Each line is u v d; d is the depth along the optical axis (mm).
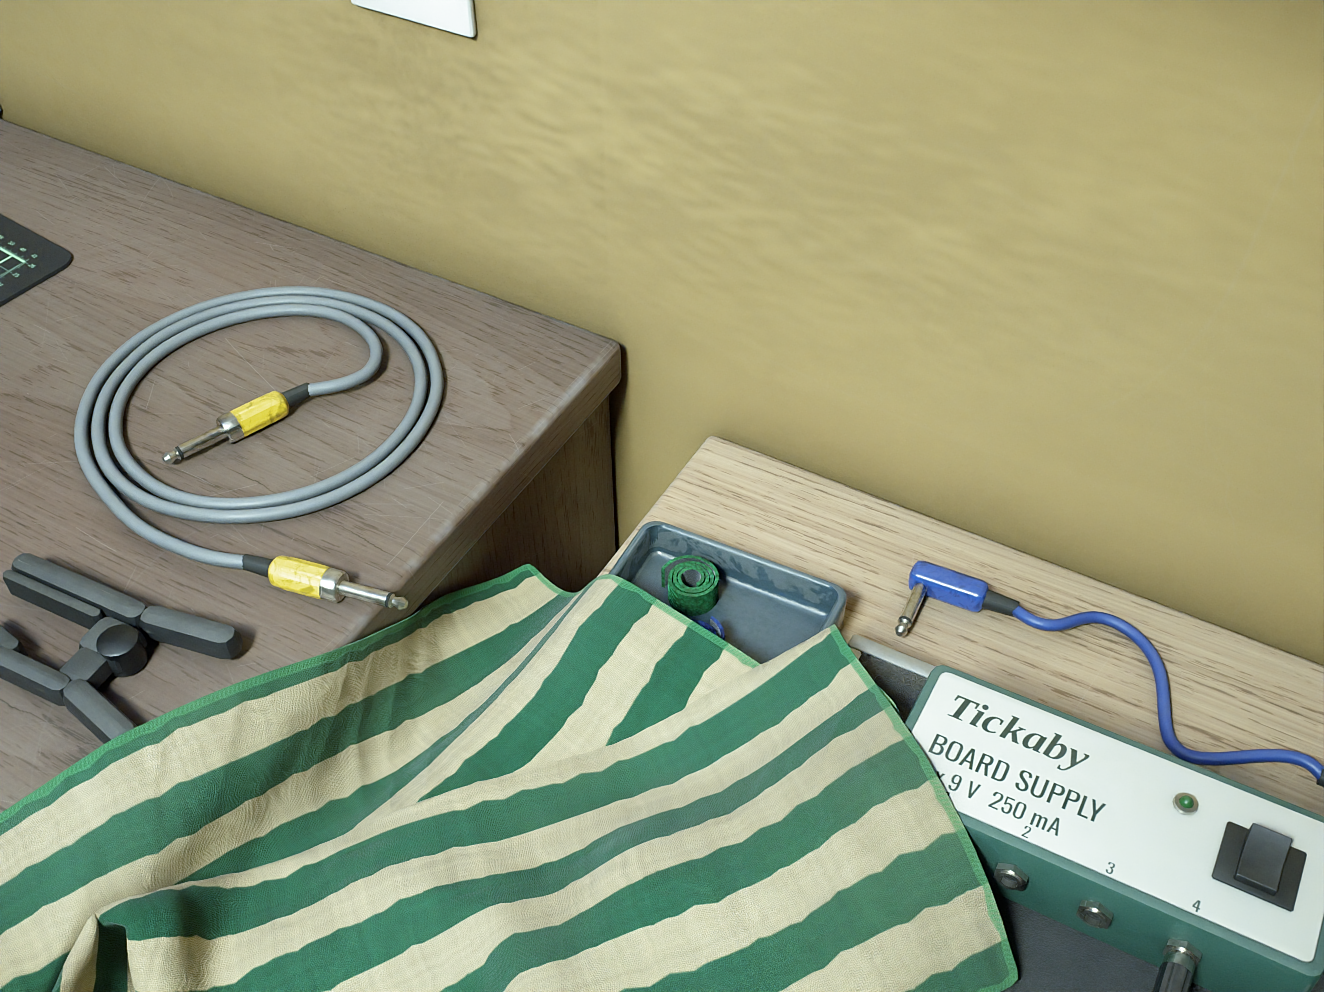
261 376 679
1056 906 472
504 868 525
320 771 565
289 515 608
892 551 650
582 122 629
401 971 496
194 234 764
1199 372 550
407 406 664
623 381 727
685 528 661
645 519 666
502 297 733
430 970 495
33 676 534
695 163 611
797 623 615
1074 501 624
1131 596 630
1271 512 574
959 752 488
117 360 681
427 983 493
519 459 644
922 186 560
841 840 476
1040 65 502
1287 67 460
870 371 636
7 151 825
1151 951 462
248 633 566
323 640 563
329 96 702
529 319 710
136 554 597
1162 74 482
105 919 476
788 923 469
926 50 521
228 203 786
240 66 722
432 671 621
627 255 668
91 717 521
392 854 532
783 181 593
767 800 506
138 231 767
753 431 701
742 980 463
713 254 639
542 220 682
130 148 817
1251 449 560
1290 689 593
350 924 508
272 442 646
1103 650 609
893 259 590
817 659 551
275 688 539
